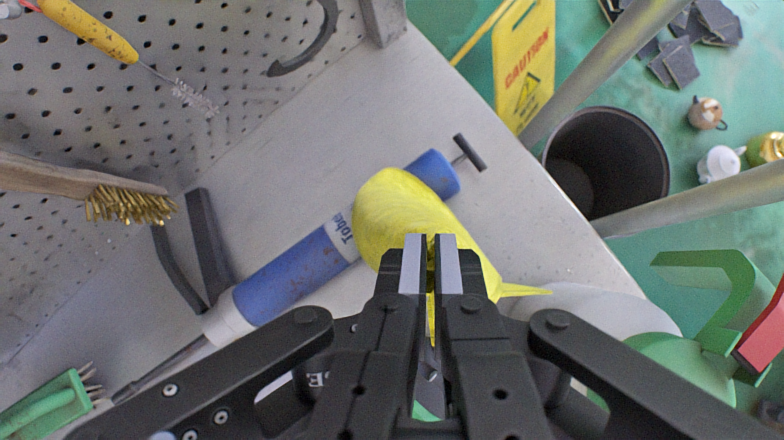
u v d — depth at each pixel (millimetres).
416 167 410
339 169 469
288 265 411
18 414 390
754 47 1239
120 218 346
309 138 476
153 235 465
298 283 411
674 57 1228
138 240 488
